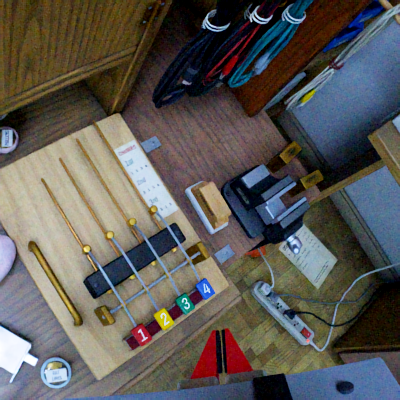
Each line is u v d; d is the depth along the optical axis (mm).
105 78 593
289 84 1352
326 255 1558
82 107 639
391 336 1235
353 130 1416
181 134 712
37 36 346
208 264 615
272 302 1364
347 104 1383
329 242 1583
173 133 707
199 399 162
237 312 1362
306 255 1526
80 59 432
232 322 1345
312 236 1560
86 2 347
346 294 1541
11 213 534
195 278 601
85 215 571
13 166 553
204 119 738
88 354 516
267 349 1360
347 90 1355
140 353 560
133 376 547
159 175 652
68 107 630
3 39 319
